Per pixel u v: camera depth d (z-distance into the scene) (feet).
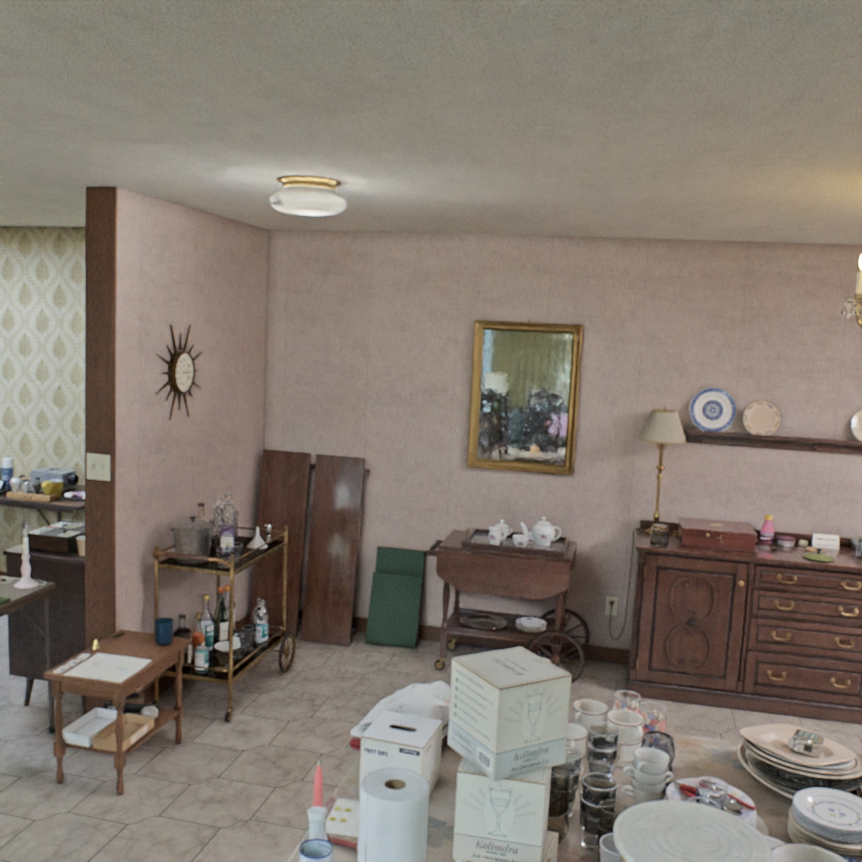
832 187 9.972
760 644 15.123
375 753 7.113
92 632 13.434
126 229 12.997
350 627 17.528
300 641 17.688
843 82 5.929
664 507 16.771
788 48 5.304
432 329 17.425
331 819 6.835
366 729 7.934
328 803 7.076
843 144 7.787
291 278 17.974
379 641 17.704
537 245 16.793
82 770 12.255
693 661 15.373
